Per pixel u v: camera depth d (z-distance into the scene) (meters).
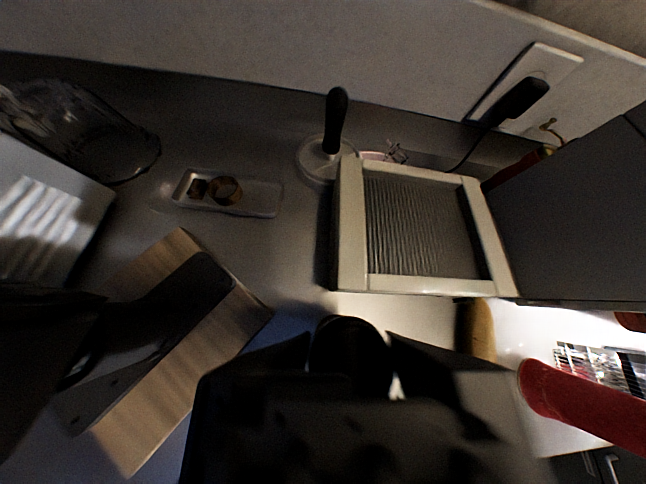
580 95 0.197
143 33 0.165
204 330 0.164
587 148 0.170
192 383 0.148
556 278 0.190
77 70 0.217
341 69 0.193
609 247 0.153
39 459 0.127
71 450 0.132
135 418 0.134
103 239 0.196
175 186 0.235
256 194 0.244
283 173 0.269
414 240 0.173
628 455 0.320
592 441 0.189
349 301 0.212
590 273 0.164
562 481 0.404
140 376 0.138
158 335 0.135
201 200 0.229
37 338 0.060
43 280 0.151
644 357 0.228
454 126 0.279
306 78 0.203
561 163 0.191
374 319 0.208
